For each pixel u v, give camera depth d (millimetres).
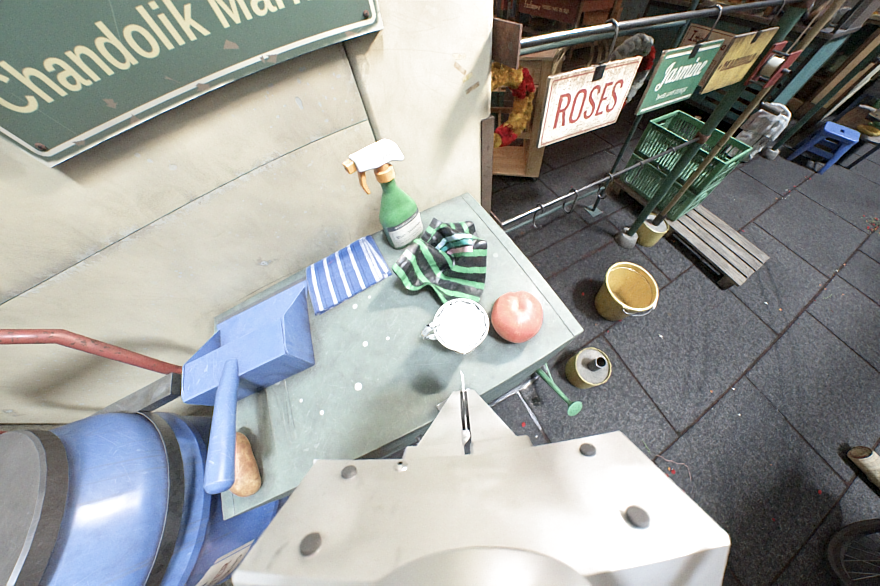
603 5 2728
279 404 397
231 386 319
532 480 73
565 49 681
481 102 428
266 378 386
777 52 568
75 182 232
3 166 191
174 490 331
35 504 214
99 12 158
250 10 205
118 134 221
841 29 1273
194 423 468
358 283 495
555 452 84
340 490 76
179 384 435
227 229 383
